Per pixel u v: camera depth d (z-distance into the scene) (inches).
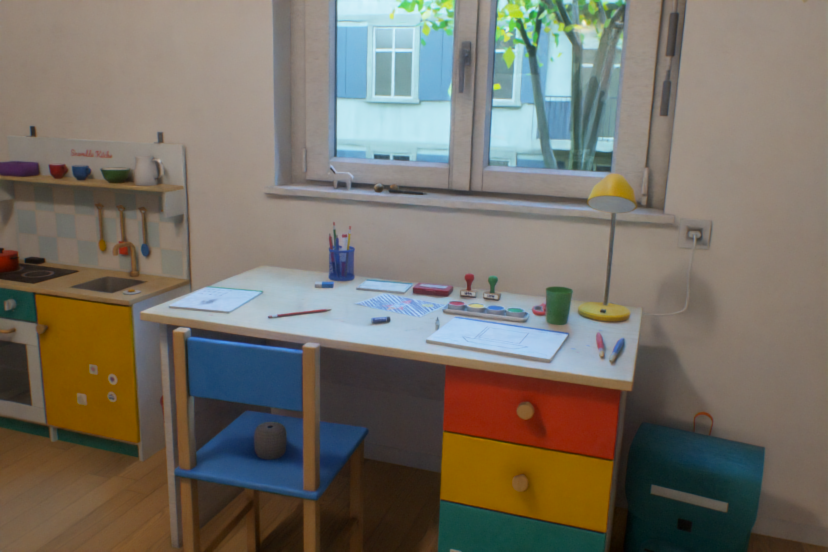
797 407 84.51
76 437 106.23
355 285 88.00
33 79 110.47
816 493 85.82
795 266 81.46
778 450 86.21
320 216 99.47
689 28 79.95
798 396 84.22
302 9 99.07
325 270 100.95
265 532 86.23
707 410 87.95
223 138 101.86
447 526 69.50
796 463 85.85
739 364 85.63
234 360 62.72
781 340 83.56
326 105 100.10
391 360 91.22
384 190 99.28
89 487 94.87
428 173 97.37
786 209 80.56
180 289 106.13
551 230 89.57
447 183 96.80
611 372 61.51
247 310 76.34
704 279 84.92
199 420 83.94
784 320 83.01
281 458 68.90
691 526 75.02
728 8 78.31
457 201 91.56
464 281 94.65
